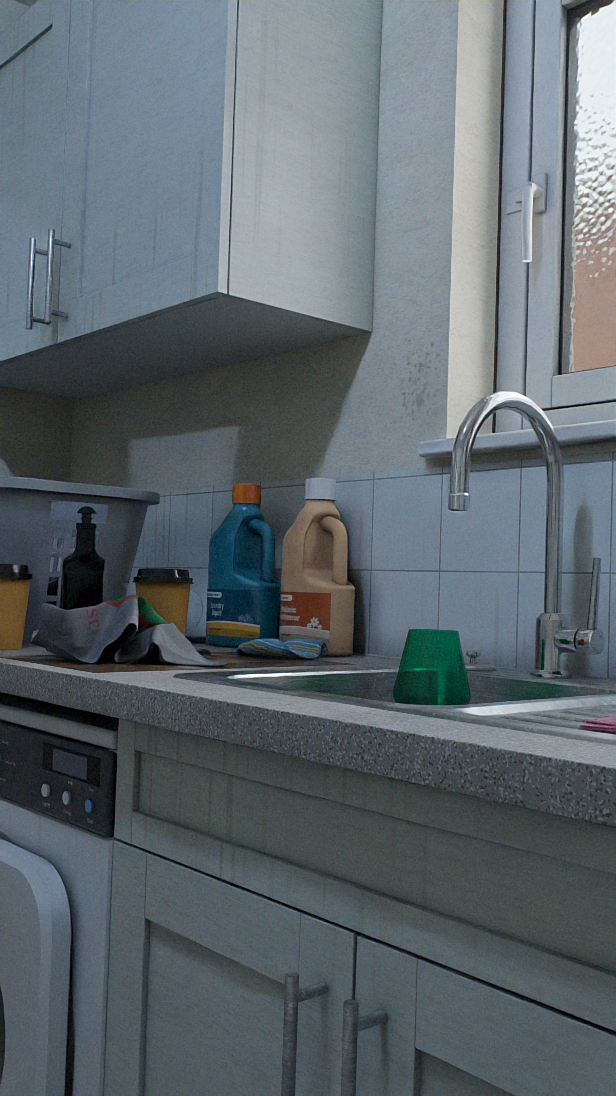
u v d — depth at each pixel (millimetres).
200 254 1590
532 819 763
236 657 1567
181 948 1098
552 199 1640
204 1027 1061
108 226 1821
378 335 1751
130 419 2333
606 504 1398
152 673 1252
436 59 1681
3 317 2124
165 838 1116
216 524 2059
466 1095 806
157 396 2254
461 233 1652
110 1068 1175
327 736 873
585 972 724
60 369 2163
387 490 1708
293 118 1649
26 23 2090
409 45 1729
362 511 1750
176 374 2175
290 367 1921
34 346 1995
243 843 1028
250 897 1003
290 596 1709
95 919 1224
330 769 927
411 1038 840
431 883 843
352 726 851
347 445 1795
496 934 785
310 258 1671
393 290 1729
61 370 2173
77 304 1876
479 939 794
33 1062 1229
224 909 1033
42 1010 1228
